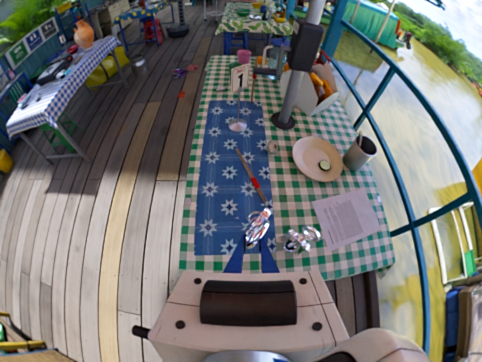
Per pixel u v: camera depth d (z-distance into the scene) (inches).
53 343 23.56
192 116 68.82
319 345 2.88
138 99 73.04
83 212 46.85
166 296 39.56
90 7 87.11
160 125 65.69
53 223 43.05
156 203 51.27
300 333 3.28
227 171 24.25
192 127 66.04
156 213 49.85
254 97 32.17
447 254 60.07
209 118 28.73
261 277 5.45
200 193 22.55
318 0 12.74
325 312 3.79
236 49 101.07
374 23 203.42
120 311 35.44
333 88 29.69
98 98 73.59
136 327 3.76
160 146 61.00
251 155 25.72
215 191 22.81
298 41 16.85
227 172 24.18
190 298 4.49
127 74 83.98
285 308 3.68
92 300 35.11
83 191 50.17
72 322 29.87
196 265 18.55
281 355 2.86
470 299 34.59
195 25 126.13
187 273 5.61
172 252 45.20
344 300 41.48
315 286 4.81
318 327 3.31
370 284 41.82
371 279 42.52
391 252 20.27
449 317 45.58
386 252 20.27
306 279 5.10
